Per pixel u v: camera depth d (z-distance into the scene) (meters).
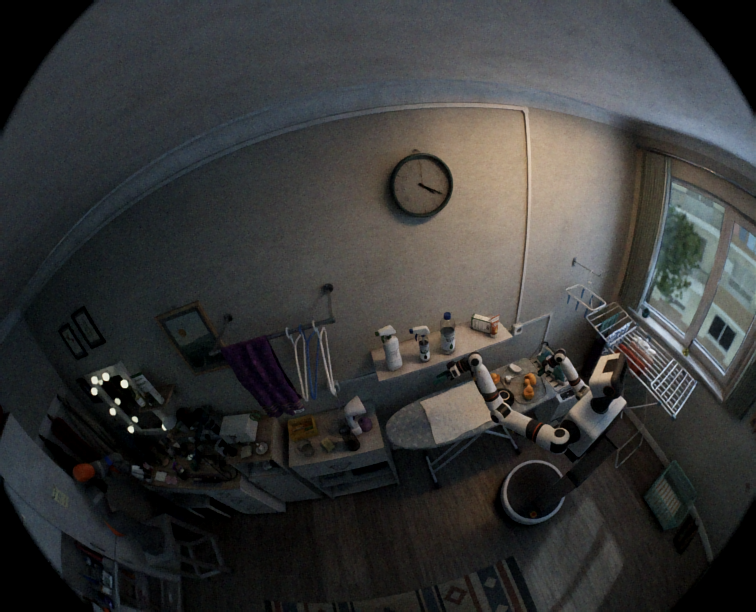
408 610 0.963
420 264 1.257
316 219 1.035
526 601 0.786
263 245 1.036
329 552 1.442
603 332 1.708
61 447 0.682
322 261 1.140
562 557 0.988
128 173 0.578
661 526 0.646
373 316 1.360
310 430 1.479
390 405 1.809
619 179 1.204
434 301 1.395
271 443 1.408
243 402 1.501
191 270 0.998
